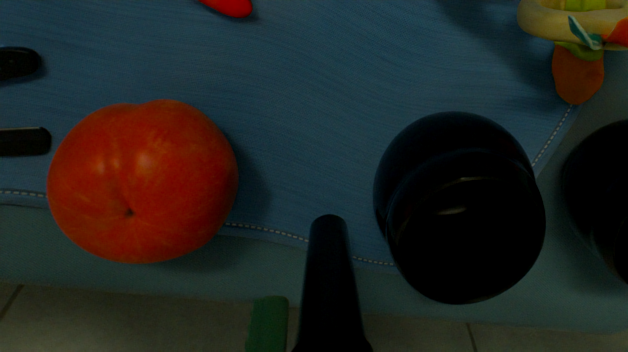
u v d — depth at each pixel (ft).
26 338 1.169
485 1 1.209
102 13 1.046
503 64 1.269
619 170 1.195
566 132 1.364
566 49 1.242
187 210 0.961
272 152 1.212
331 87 1.195
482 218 1.323
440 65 1.235
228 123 1.170
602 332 1.648
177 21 1.081
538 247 1.101
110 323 1.261
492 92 1.286
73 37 1.049
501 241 1.249
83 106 1.093
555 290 1.542
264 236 1.273
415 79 1.233
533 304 1.541
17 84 1.053
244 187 1.222
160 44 1.088
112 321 1.267
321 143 1.233
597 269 1.551
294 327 1.412
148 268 1.246
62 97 1.079
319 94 1.194
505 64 1.270
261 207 1.247
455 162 1.032
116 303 1.313
